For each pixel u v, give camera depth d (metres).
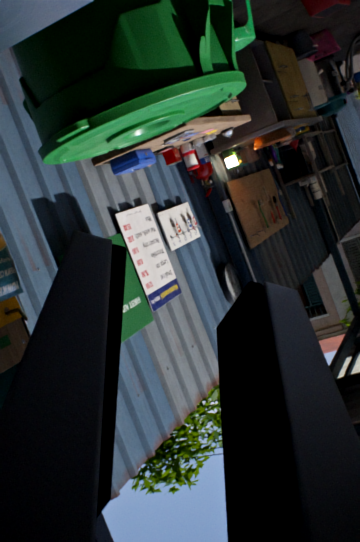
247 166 6.113
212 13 2.090
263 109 5.090
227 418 0.084
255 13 5.141
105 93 1.927
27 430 0.061
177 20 1.969
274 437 0.073
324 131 9.381
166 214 4.239
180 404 3.763
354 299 7.698
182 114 2.208
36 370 0.066
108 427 0.067
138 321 3.277
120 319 0.076
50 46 1.980
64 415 0.063
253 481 0.073
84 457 0.061
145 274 3.791
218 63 2.044
